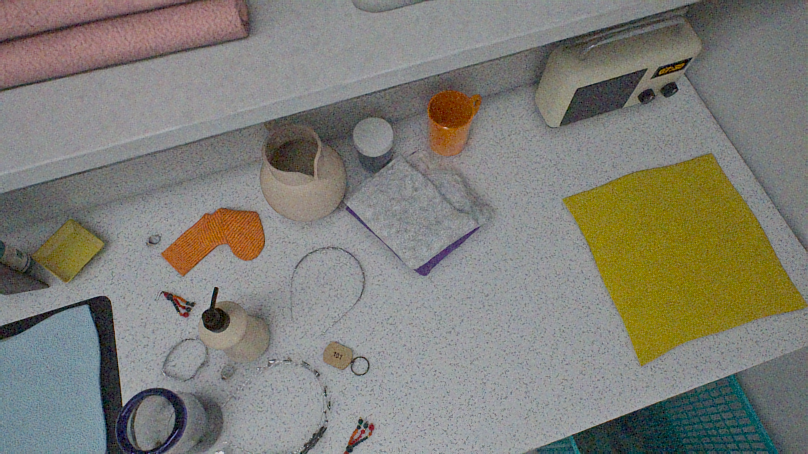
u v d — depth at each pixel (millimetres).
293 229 889
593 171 933
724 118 976
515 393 782
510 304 837
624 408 774
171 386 787
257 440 757
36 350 799
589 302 838
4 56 363
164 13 373
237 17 385
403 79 417
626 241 876
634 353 806
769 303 832
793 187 878
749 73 894
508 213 901
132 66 402
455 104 916
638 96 930
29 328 811
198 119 383
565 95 857
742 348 809
